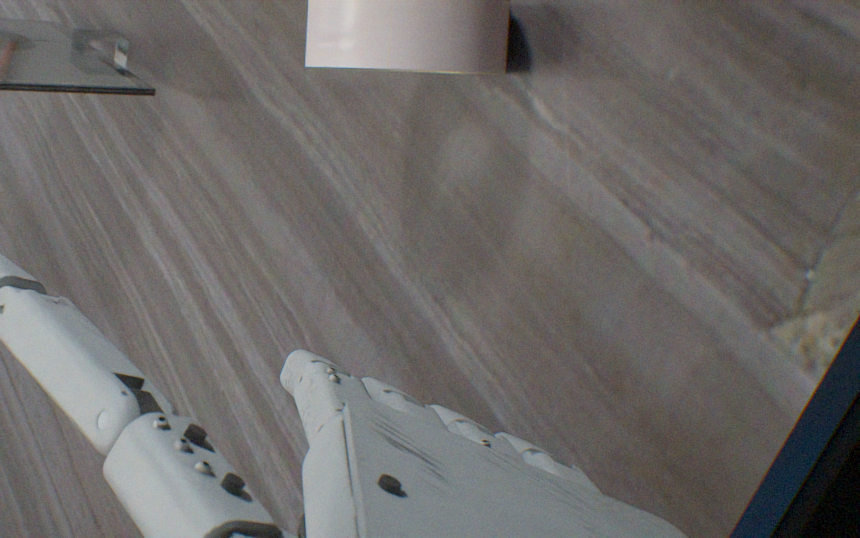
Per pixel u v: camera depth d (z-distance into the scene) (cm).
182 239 90.0
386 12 58.2
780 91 50.1
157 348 93.2
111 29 99.2
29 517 113.4
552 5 60.2
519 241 62.1
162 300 92.5
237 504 25.5
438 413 39.3
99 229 101.2
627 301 56.5
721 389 52.5
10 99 116.6
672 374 54.5
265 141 80.9
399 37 58.1
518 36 62.1
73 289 105.4
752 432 51.3
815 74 48.9
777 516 52.8
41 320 30.1
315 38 60.8
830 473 54.5
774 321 50.4
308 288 77.1
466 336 65.3
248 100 82.6
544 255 60.7
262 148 81.2
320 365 36.2
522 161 61.9
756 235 51.1
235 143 84.0
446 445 30.4
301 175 77.6
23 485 114.5
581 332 58.8
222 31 85.3
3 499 118.5
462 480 29.0
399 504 26.8
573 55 59.1
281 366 79.6
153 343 93.7
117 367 28.9
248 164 82.6
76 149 104.7
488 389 64.0
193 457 26.3
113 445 27.5
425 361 68.0
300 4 77.6
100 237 101.0
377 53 58.4
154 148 93.4
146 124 94.4
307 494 30.1
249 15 82.4
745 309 51.5
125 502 26.6
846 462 130.8
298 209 77.9
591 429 58.3
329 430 31.0
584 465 58.7
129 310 96.9
